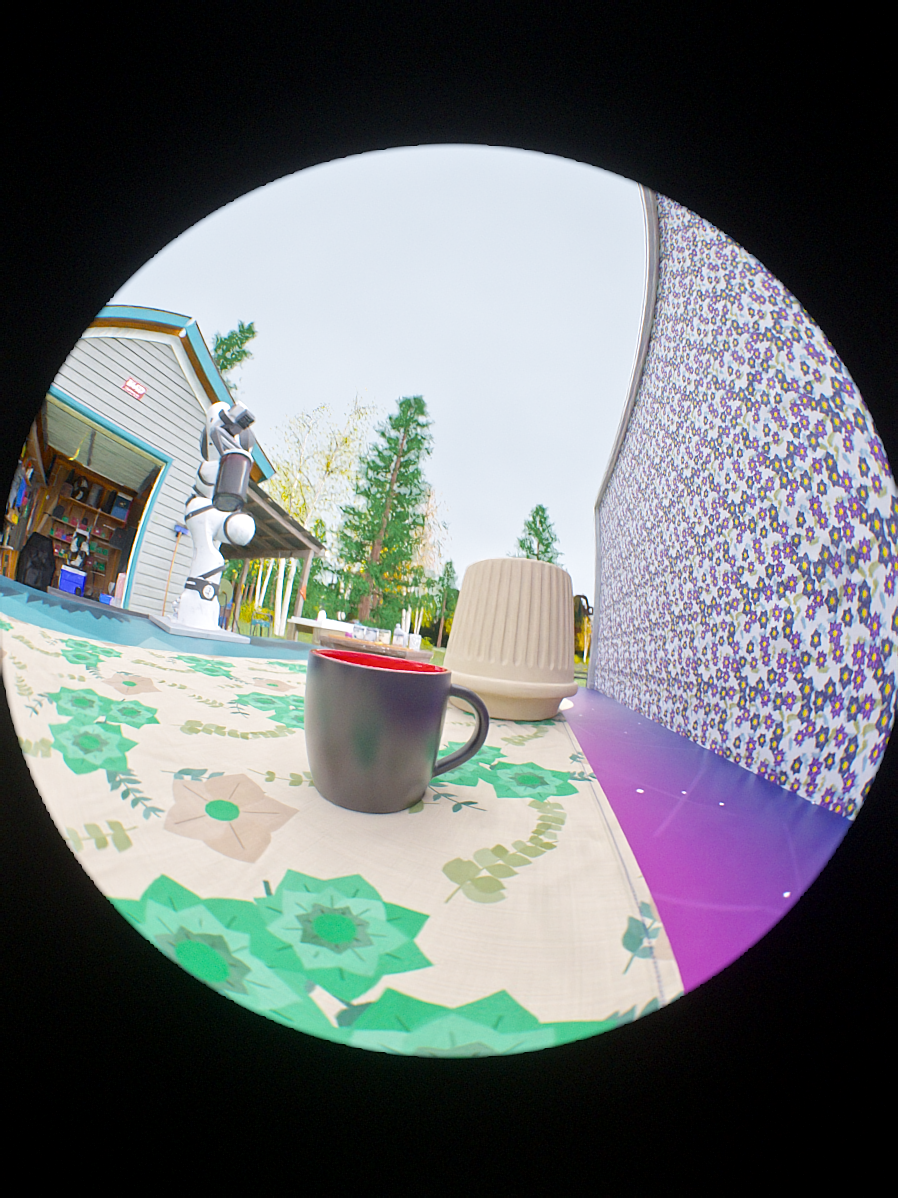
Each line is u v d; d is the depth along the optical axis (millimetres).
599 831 107
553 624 386
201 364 1331
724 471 204
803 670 89
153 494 1526
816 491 67
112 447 1123
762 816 57
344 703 118
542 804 144
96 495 1808
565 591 414
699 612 285
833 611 61
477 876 78
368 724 117
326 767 117
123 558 2546
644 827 101
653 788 148
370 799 115
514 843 104
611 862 78
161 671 209
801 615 100
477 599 415
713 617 249
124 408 795
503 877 78
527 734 309
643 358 333
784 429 83
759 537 158
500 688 351
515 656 369
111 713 80
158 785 61
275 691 311
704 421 218
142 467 1754
